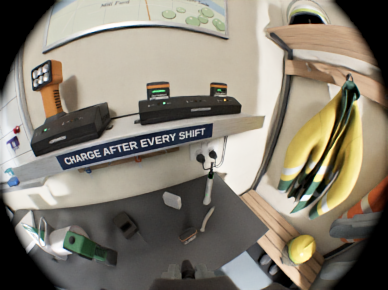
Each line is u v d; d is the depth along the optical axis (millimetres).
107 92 251
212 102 279
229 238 305
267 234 594
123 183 406
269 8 265
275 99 610
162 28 224
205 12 226
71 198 298
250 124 268
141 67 264
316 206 360
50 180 218
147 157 393
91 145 130
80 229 214
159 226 344
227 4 218
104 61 203
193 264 229
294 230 549
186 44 280
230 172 716
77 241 108
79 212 301
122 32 182
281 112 632
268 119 662
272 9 271
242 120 248
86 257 99
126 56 228
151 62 269
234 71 399
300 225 535
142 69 268
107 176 359
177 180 532
